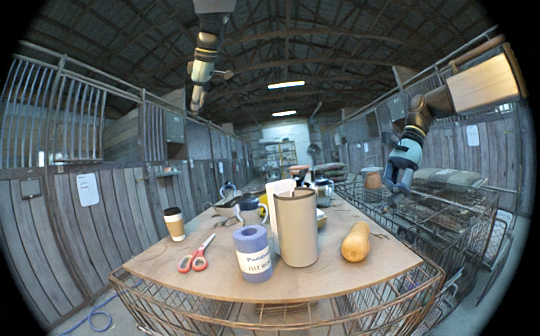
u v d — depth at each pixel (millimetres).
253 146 10406
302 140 9788
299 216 259
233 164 5646
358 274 201
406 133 238
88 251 640
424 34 1823
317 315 645
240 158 6994
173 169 2160
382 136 259
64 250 398
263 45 4911
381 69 4395
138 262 283
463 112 108
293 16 3541
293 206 260
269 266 250
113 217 1042
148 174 1746
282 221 278
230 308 775
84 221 697
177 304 790
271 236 429
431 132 1718
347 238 252
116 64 2458
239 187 6177
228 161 5088
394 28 2376
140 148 1633
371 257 231
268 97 6185
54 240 347
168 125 2270
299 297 188
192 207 2725
